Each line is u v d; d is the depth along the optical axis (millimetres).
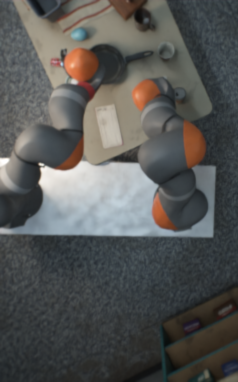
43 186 1805
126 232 1845
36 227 1806
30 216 1790
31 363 2507
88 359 2540
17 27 2451
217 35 2569
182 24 2546
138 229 1850
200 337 2199
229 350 1908
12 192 1319
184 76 1816
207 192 1877
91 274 2529
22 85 2462
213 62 2571
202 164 2580
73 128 1305
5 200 1421
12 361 2496
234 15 2577
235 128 2595
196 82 1822
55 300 2512
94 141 1785
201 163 2579
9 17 2445
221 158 2591
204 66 2566
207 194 1877
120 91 1791
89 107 1779
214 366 1903
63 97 1298
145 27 1739
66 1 1758
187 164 1107
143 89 1359
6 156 2463
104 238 2532
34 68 2466
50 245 2501
